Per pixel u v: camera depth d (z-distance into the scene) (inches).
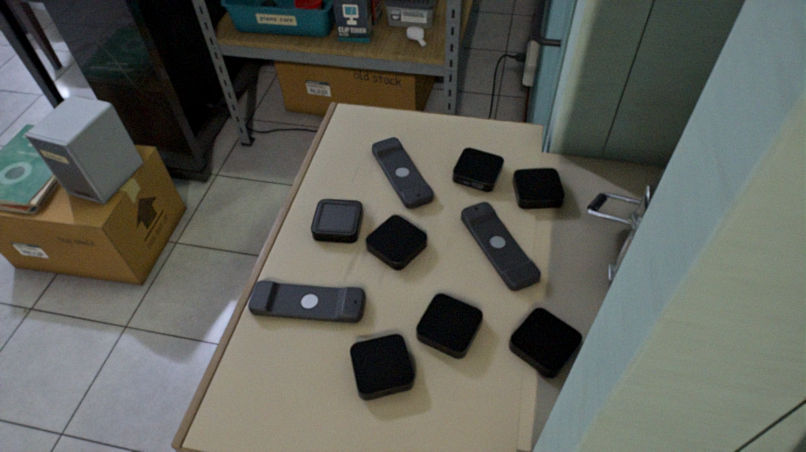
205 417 21.19
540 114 42.21
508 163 29.45
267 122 81.73
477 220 26.31
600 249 25.63
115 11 55.29
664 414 10.02
